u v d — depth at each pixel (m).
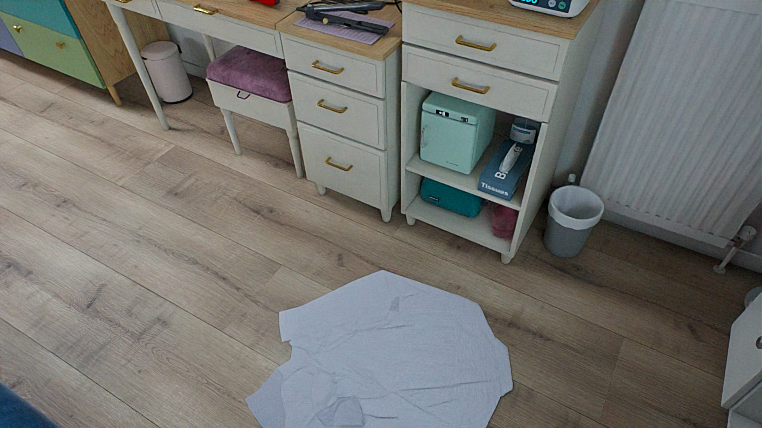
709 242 1.746
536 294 1.777
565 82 1.370
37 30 2.439
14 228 2.040
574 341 1.649
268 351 1.643
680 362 1.596
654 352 1.620
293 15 1.615
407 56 1.473
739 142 1.493
